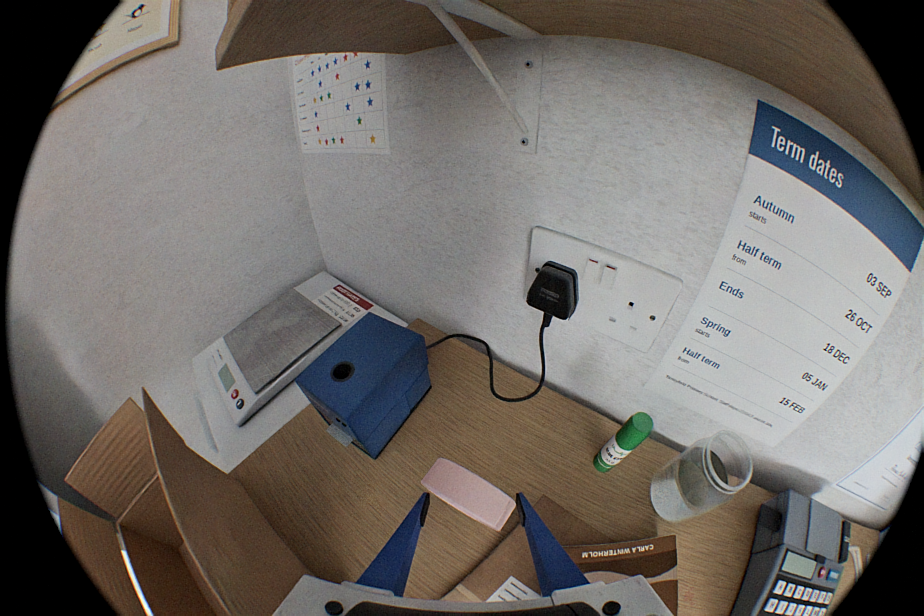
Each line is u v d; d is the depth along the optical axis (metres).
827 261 0.092
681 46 0.090
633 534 0.193
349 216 0.450
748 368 0.179
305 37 0.105
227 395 0.316
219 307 0.429
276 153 0.413
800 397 0.141
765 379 0.168
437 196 0.310
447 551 0.195
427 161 0.290
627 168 0.178
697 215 0.161
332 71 0.282
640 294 0.218
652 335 0.229
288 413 0.326
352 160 0.365
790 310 0.132
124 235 0.204
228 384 0.328
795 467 0.156
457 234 0.325
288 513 0.201
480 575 0.175
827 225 0.083
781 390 0.157
